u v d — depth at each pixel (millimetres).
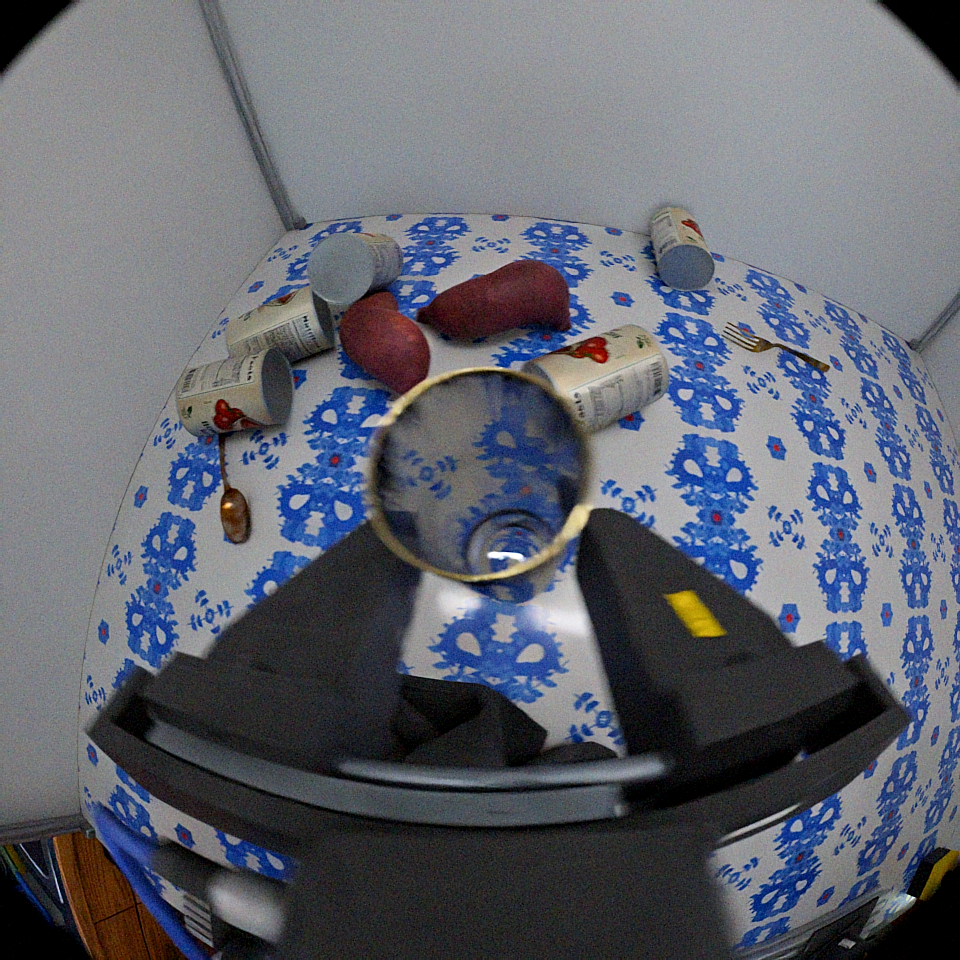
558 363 290
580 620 284
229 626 66
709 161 344
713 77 226
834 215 313
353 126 394
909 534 268
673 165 373
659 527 310
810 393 362
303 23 216
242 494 337
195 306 426
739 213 399
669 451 340
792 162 280
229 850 188
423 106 363
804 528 294
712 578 76
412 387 344
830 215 317
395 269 417
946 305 281
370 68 302
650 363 295
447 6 212
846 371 377
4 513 173
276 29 215
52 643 220
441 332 417
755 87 210
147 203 272
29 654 181
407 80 323
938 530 260
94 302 255
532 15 216
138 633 285
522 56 276
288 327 354
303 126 387
